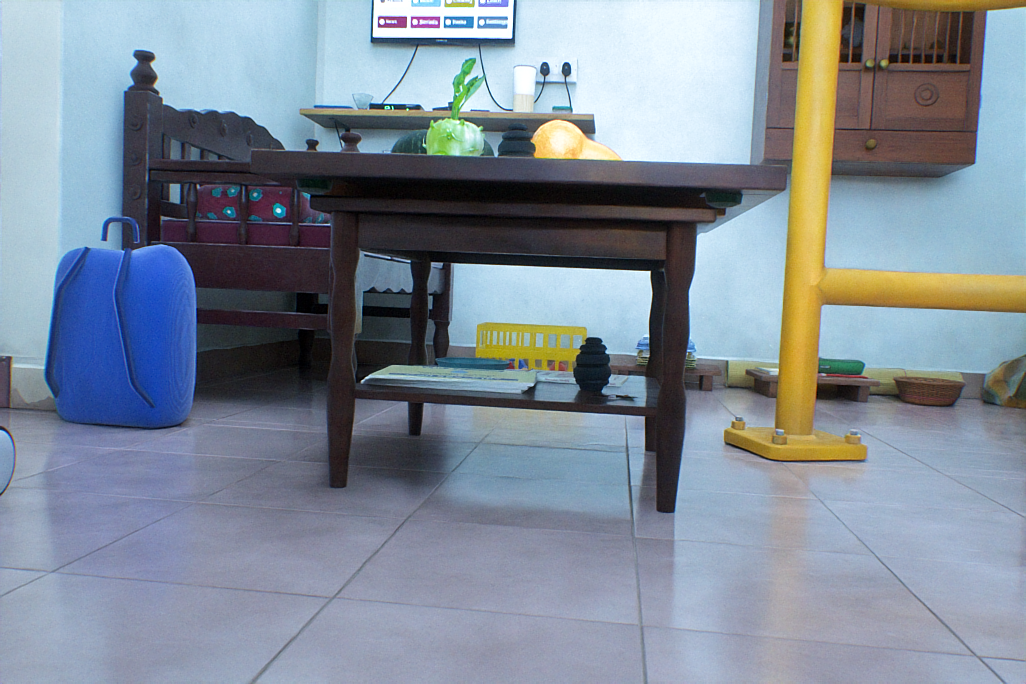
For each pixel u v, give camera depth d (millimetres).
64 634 734
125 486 1263
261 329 3035
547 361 3381
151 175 2086
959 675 733
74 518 1085
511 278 3388
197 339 2573
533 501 1284
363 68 3415
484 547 1040
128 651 707
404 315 3236
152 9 2238
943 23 3127
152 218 2112
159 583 867
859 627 834
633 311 3335
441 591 881
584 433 1949
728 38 3233
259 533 1056
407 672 691
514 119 3111
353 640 749
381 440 1742
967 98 2842
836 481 1535
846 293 1792
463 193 1337
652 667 721
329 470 1314
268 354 3091
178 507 1160
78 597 820
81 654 697
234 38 2710
